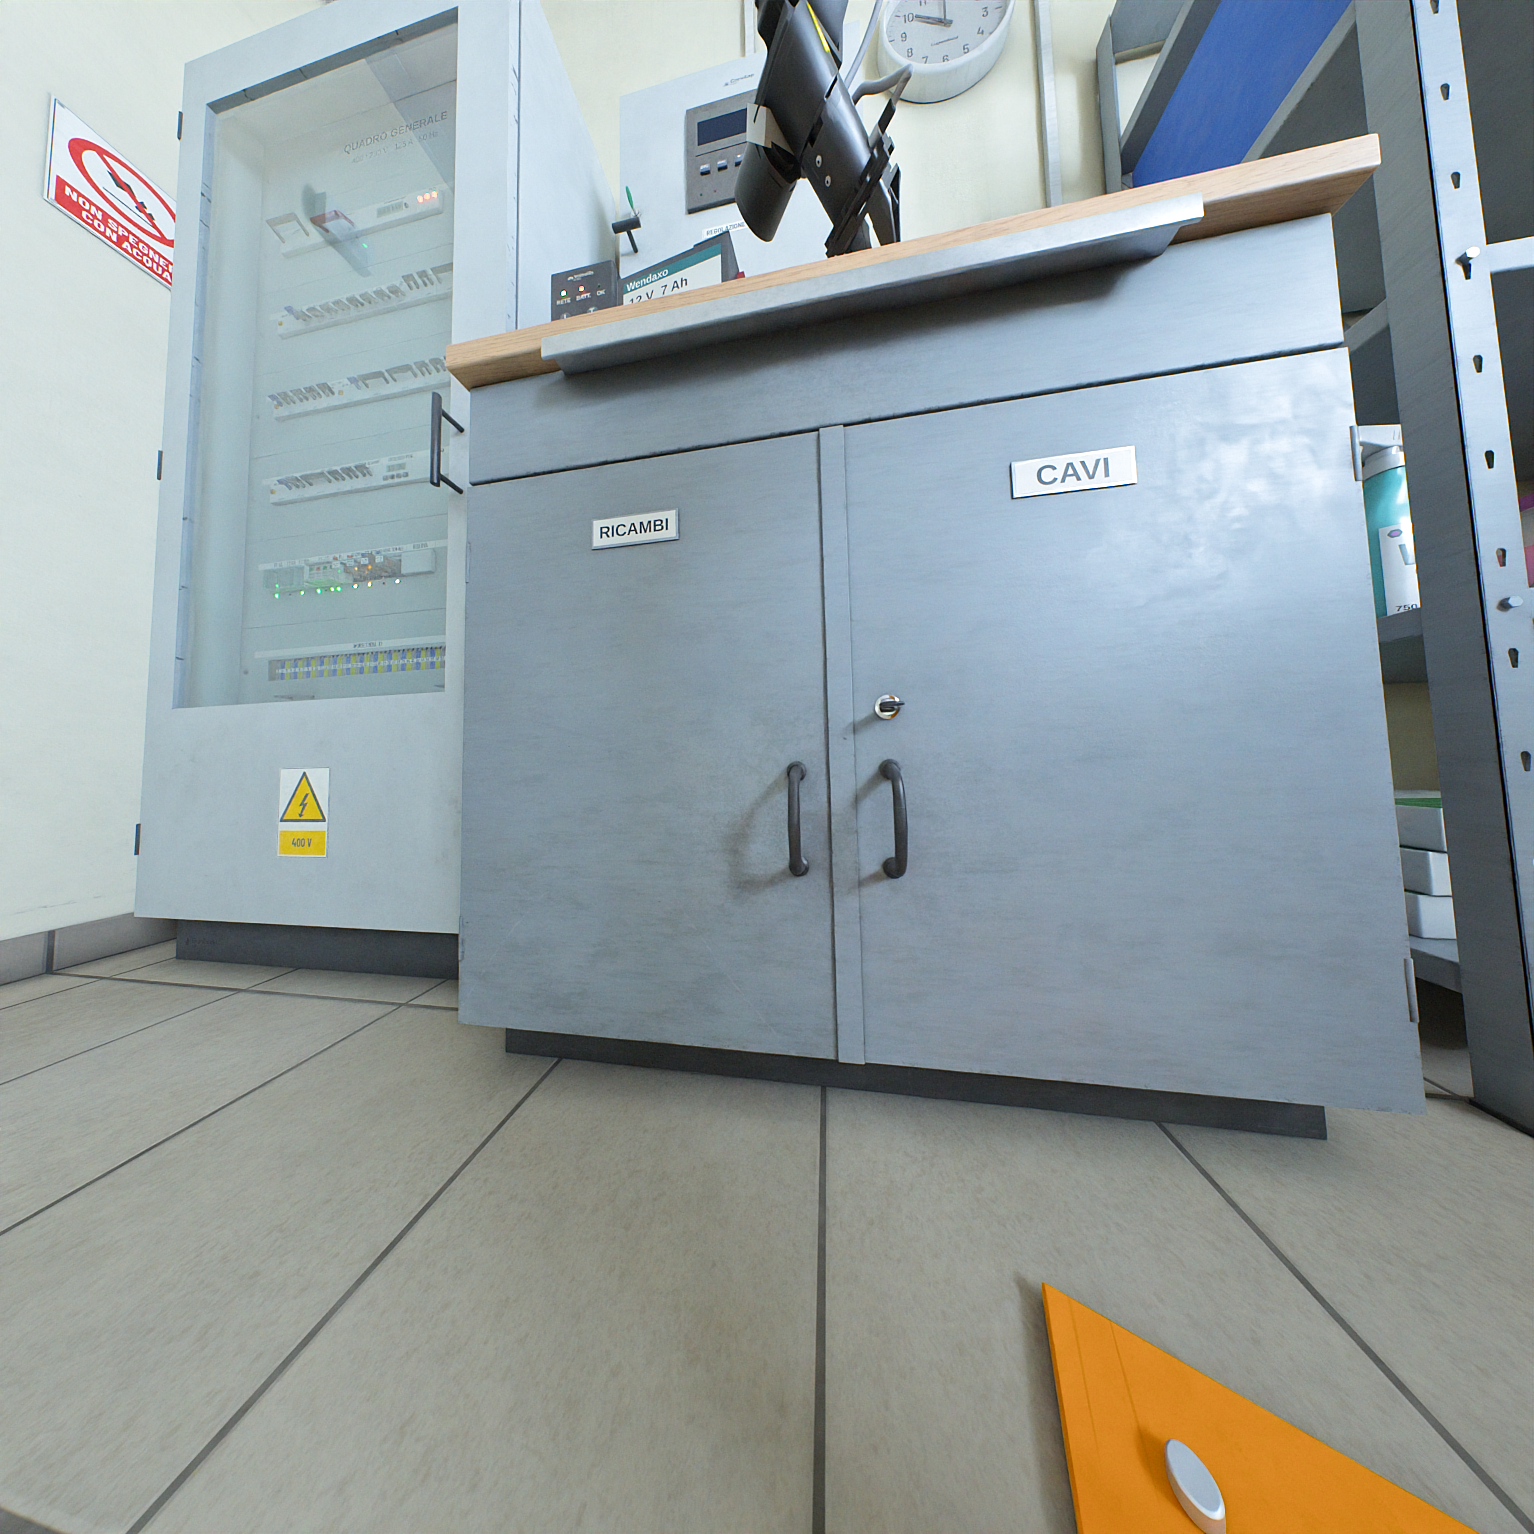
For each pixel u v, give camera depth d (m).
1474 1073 0.339
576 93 0.948
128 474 0.725
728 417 0.368
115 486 0.712
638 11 0.930
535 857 0.379
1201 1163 0.296
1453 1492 0.163
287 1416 0.189
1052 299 0.326
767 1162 0.305
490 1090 0.380
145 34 0.759
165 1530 0.161
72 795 0.662
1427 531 0.356
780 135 0.351
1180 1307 0.219
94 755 0.683
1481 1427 0.178
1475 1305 0.217
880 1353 0.205
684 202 0.669
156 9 0.772
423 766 0.559
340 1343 0.213
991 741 0.318
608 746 0.372
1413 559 0.410
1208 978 0.287
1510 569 0.325
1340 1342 0.205
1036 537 0.320
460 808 0.546
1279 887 0.282
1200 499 0.302
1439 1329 0.209
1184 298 0.310
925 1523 0.159
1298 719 0.285
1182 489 0.304
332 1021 0.492
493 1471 0.173
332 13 0.658
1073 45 0.764
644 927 0.358
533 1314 0.223
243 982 0.591
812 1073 0.376
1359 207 0.529
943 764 0.323
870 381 0.348
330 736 0.588
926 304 0.343
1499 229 0.555
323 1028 0.479
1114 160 0.708
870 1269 0.239
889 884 0.325
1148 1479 0.162
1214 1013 0.285
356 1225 0.269
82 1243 0.262
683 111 0.678
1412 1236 0.249
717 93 0.669
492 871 0.386
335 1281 0.239
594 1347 0.209
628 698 0.371
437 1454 0.178
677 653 0.365
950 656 0.326
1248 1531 0.150
